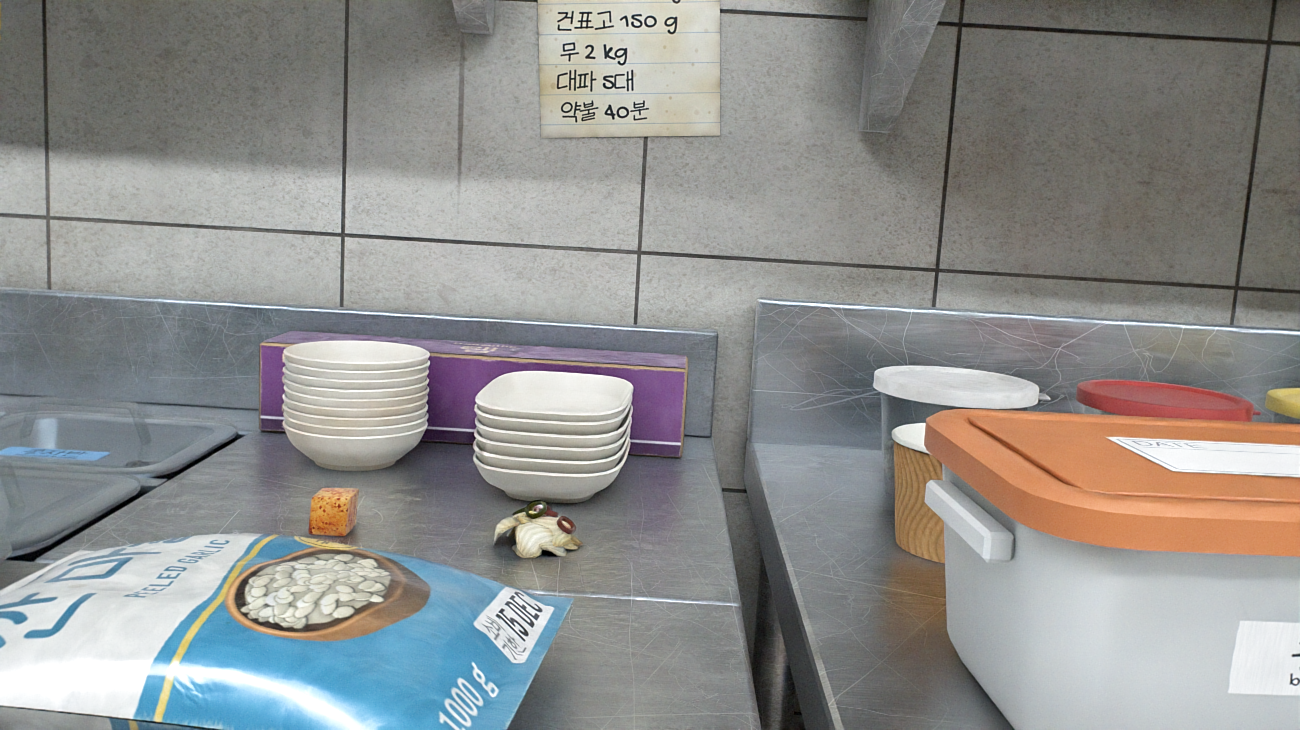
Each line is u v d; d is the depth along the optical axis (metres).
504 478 0.719
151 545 0.467
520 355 0.889
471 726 0.379
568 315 0.974
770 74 0.942
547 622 0.473
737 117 0.948
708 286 0.968
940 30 0.935
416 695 0.376
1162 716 0.410
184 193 0.965
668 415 0.879
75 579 0.434
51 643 0.388
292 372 0.781
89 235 0.972
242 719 0.369
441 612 0.431
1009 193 0.953
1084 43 0.934
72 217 0.970
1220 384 0.940
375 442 0.775
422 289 0.973
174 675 0.376
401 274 0.972
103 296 0.957
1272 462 0.468
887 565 0.658
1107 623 0.402
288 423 0.789
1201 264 0.958
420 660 0.395
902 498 0.684
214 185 0.964
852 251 0.962
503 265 0.969
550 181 0.958
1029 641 0.427
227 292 0.977
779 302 0.938
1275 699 0.411
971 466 0.460
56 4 0.944
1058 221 0.955
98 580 0.431
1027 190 0.952
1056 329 0.936
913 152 0.949
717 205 0.958
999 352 0.940
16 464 0.750
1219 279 0.960
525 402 0.825
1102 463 0.449
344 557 0.467
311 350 0.833
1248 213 0.951
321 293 0.975
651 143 0.952
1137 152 0.946
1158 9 0.929
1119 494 0.405
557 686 0.476
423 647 0.402
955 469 0.479
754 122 0.948
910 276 0.964
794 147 0.950
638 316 0.973
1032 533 0.418
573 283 0.970
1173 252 0.957
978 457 0.454
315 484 0.755
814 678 0.511
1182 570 0.397
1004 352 0.940
